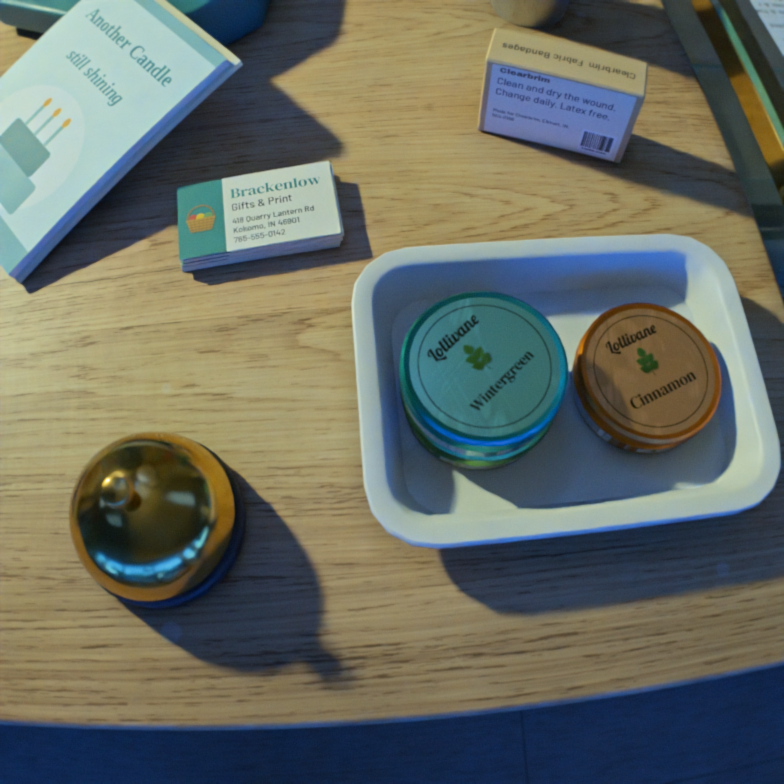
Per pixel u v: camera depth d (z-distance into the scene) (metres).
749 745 1.082
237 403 0.366
